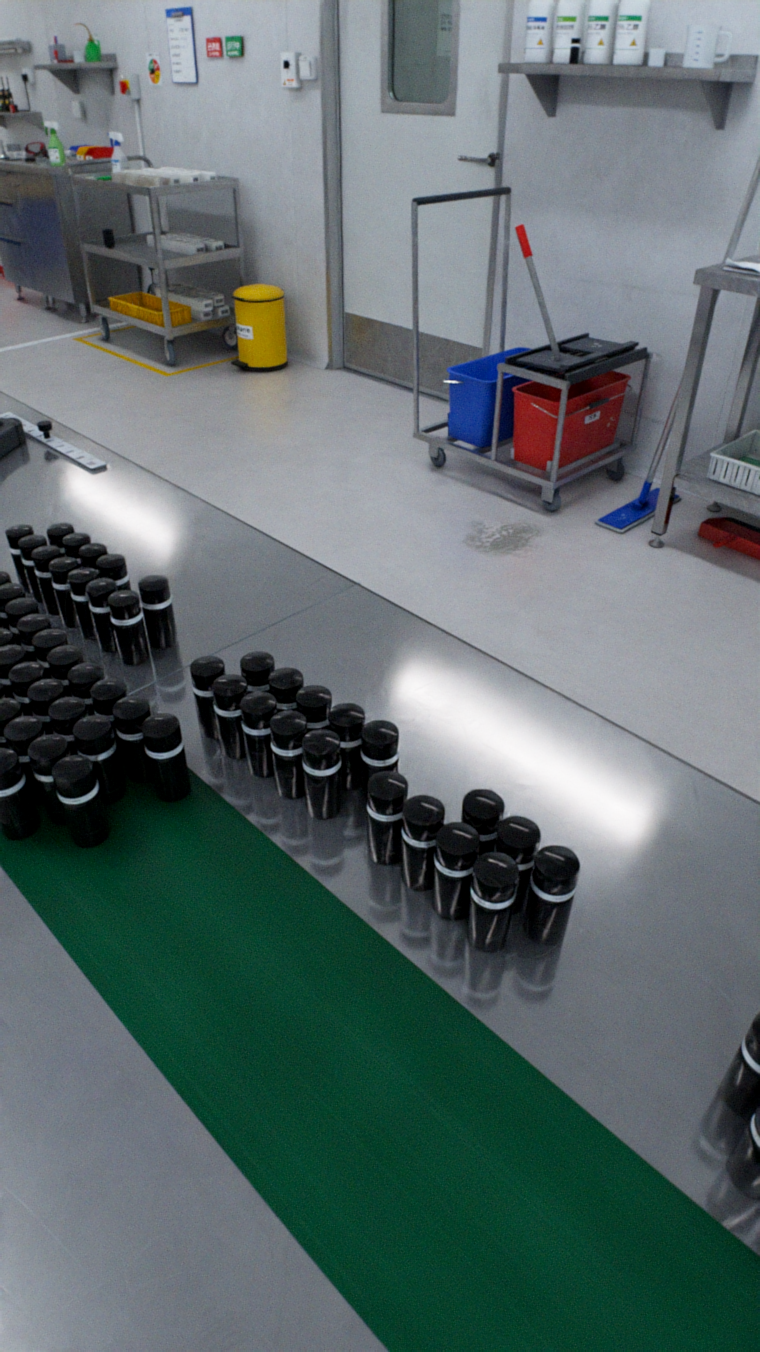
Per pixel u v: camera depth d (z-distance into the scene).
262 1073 0.500
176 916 0.592
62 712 0.662
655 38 2.536
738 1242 0.424
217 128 4.134
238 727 0.705
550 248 3.114
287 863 0.632
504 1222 0.434
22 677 0.699
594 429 2.969
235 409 3.793
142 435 3.538
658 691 2.135
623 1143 0.467
